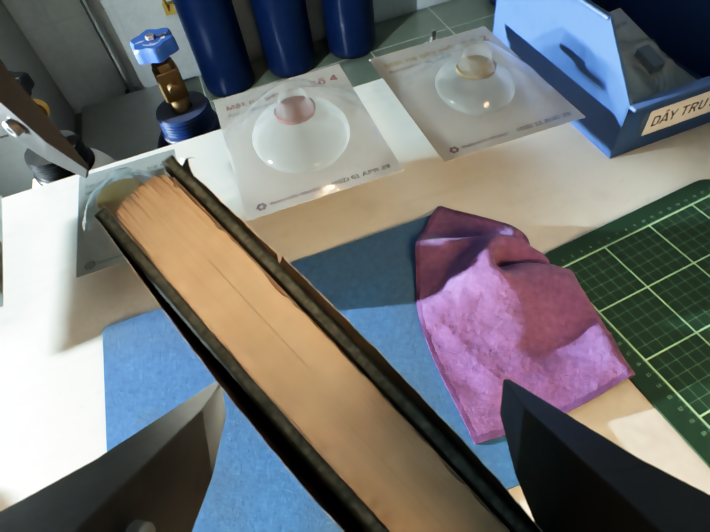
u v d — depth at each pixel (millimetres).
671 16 579
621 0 638
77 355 456
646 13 609
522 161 531
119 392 423
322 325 111
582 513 86
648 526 69
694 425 350
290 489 358
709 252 432
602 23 462
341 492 98
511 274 403
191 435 103
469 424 367
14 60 1869
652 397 365
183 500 100
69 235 553
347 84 552
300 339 111
